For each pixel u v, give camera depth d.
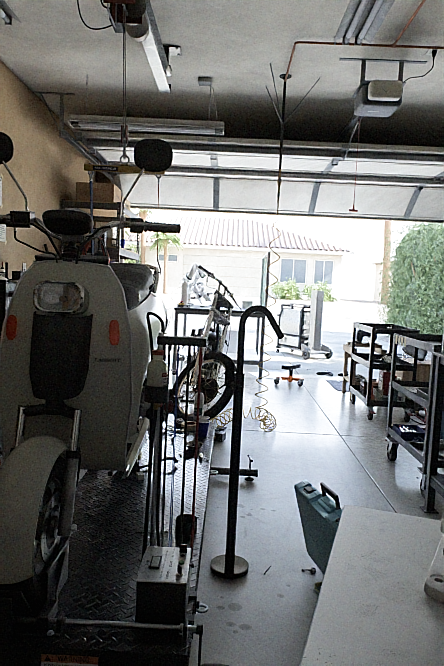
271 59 3.835
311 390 6.211
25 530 1.383
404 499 3.051
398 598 0.543
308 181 6.519
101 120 4.274
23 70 4.276
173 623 1.518
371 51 3.634
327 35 3.436
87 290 1.754
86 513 2.223
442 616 0.517
